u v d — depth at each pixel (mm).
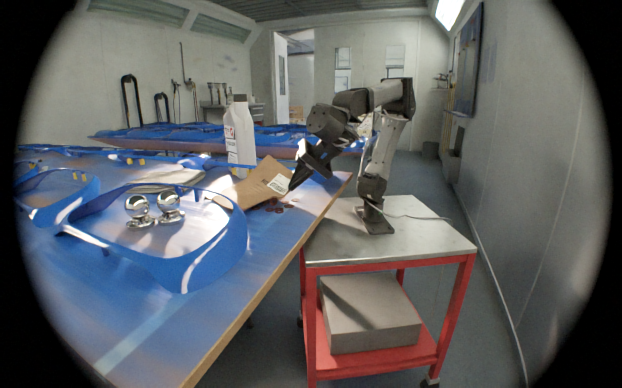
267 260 418
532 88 1129
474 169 2153
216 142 1609
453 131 3378
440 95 3944
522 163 1212
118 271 379
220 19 4178
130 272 378
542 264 909
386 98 679
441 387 871
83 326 269
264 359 1015
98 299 317
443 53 4320
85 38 2506
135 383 214
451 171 2792
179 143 1722
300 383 918
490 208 1640
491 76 1811
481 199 1855
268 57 5441
